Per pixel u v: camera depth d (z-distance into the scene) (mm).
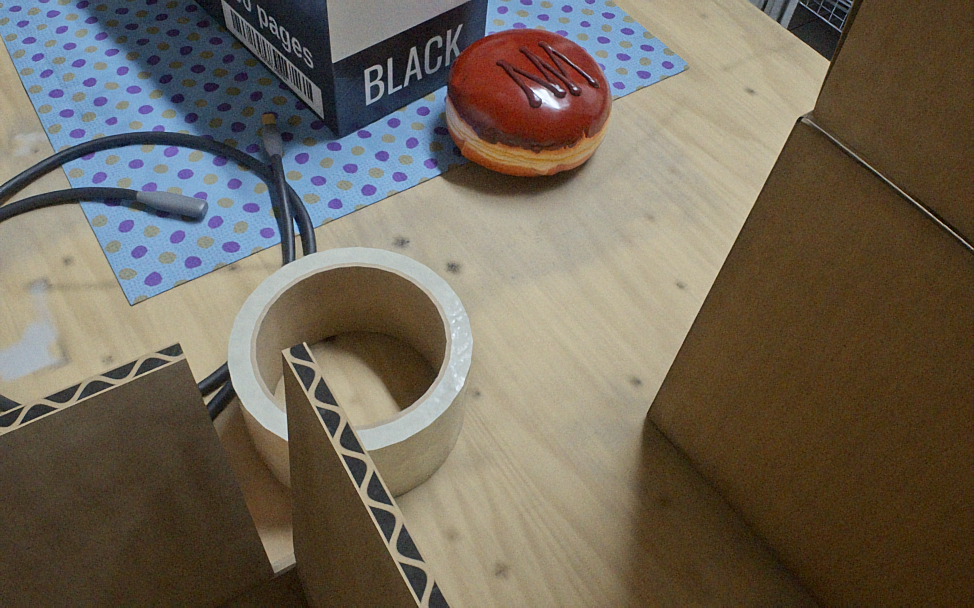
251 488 318
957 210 186
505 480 326
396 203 414
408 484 315
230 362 296
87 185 407
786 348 255
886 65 183
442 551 308
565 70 407
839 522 270
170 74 461
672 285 392
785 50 511
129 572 139
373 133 442
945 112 176
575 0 529
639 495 326
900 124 188
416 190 420
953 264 193
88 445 113
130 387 110
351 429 103
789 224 232
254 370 295
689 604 302
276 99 454
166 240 389
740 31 520
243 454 327
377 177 423
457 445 334
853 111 197
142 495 127
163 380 112
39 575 127
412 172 426
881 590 267
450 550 308
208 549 148
